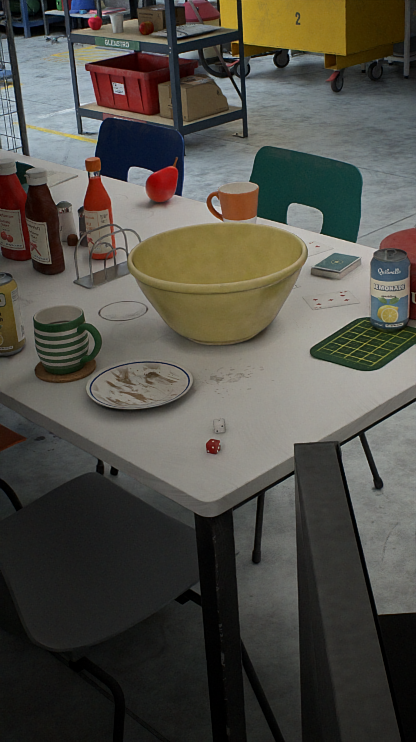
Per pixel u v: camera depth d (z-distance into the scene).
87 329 1.650
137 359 1.690
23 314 1.931
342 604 0.914
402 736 0.789
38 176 2.023
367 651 0.859
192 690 2.074
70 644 1.543
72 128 6.306
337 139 5.700
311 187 2.561
